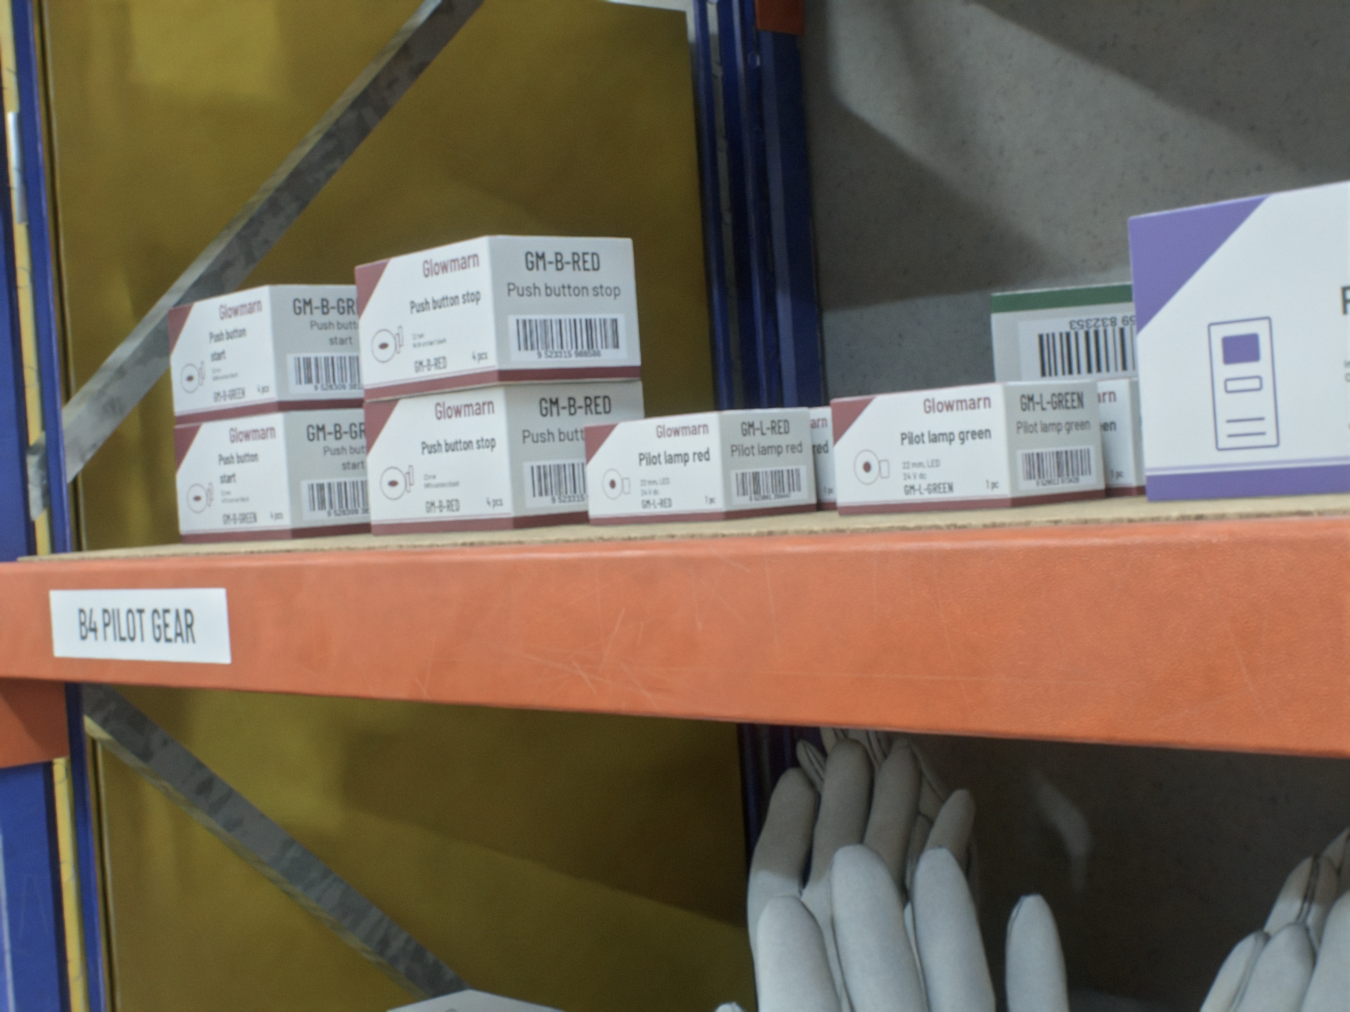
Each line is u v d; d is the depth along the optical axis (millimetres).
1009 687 553
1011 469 663
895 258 1382
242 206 1231
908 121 1367
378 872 1275
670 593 651
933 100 1350
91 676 948
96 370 1166
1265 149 1172
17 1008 1039
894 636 582
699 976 1443
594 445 817
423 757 1300
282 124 1250
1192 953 1241
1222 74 1190
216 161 1220
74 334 1158
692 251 1464
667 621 653
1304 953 660
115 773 1164
